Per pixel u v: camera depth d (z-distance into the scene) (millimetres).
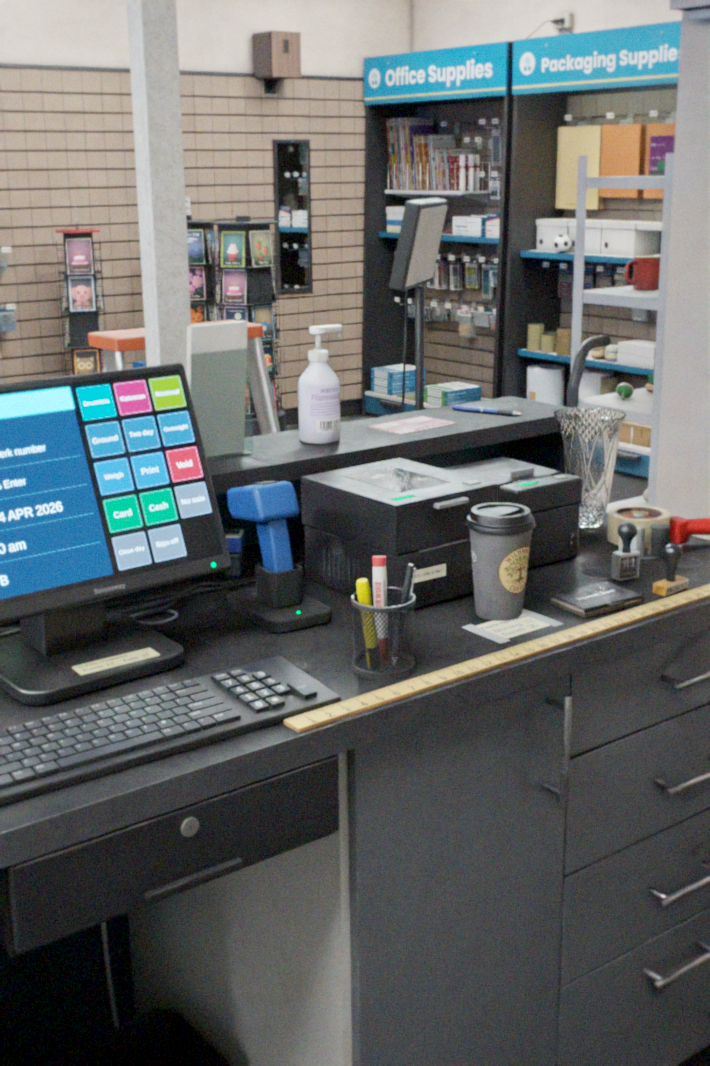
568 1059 1967
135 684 1610
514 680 1661
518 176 6977
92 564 1550
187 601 1916
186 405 1661
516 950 1833
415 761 1627
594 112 6936
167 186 1980
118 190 7034
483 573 1802
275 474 1972
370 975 1660
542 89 6684
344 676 1628
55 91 6704
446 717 1644
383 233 8078
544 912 1854
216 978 1961
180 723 1449
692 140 3274
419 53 7391
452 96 7233
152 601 1918
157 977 2145
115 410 1600
